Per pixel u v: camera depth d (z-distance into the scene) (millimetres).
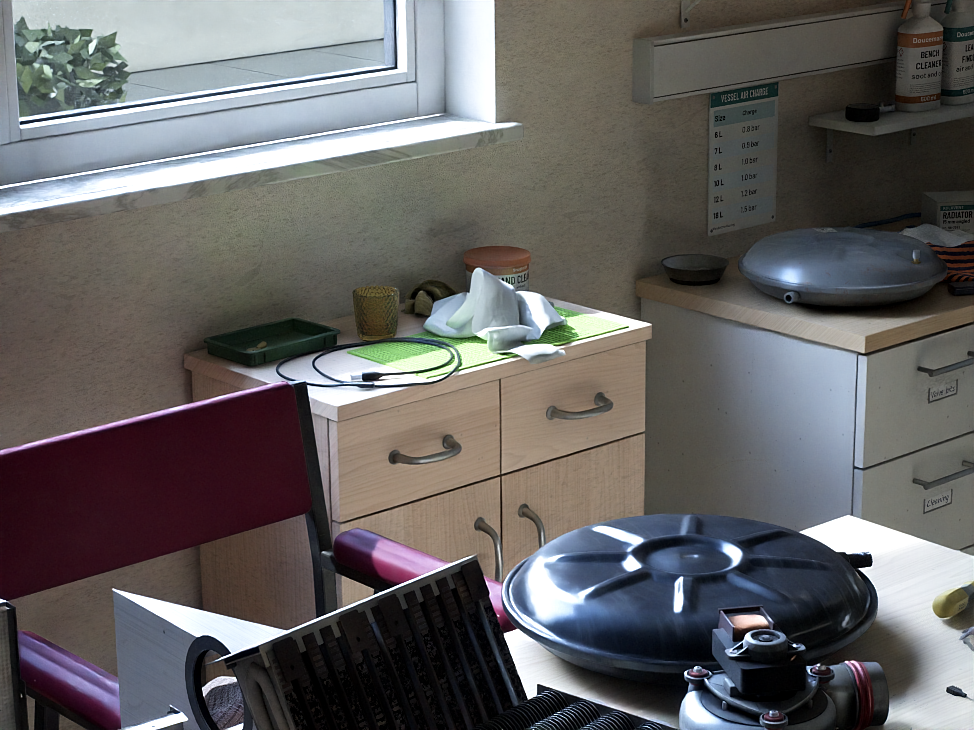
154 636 2120
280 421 2936
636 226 3874
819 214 4187
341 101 3551
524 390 3287
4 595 2687
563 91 3700
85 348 3191
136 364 3254
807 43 4010
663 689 2298
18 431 3146
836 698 2161
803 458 3694
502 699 2060
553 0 3645
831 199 4201
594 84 3742
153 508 2812
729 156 3988
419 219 3551
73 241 3143
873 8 4121
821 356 3623
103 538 2769
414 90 3644
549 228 3740
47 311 3138
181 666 2090
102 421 3235
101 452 2768
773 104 4038
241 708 2707
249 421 2906
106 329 3208
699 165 3948
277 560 3232
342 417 3060
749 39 3909
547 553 2438
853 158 4220
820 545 2452
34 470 2709
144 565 3333
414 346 3312
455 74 3663
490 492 3283
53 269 3131
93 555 2762
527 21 3618
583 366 3358
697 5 3866
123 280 3211
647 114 3838
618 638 2261
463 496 3249
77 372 3190
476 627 2066
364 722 1948
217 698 2764
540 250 3736
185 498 2842
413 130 3559
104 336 3208
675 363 3867
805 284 3644
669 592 2321
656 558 2410
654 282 3871
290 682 1910
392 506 3163
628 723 1992
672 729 1970
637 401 3450
